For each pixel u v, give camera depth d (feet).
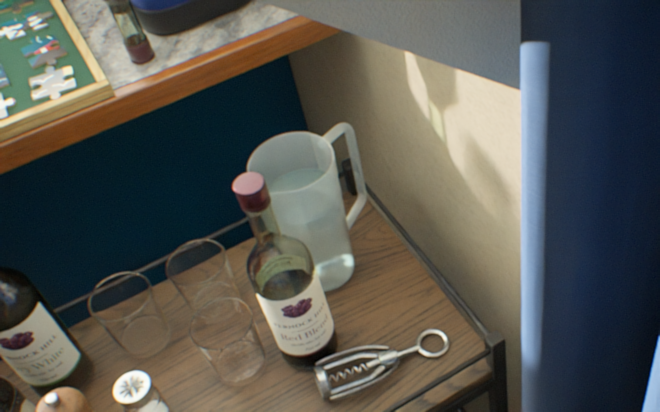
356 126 4.616
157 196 5.326
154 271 5.718
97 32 3.632
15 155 3.231
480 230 3.662
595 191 1.495
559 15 1.184
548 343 1.858
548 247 1.594
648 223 1.686
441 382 3.128
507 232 3.394
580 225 1.550
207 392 3.317
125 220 5.304
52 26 3.611
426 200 4.139
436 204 4.030
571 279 1.676
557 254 1.608
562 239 1.572
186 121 5.089
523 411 2.195
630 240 1.705
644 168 1.546
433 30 1.543
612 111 1.364
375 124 4.285
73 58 3.446
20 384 3.395
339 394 3.180
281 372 3.358
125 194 5.177
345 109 4.648
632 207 1.621
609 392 2.204
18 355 3.057
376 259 3.720
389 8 1.452
